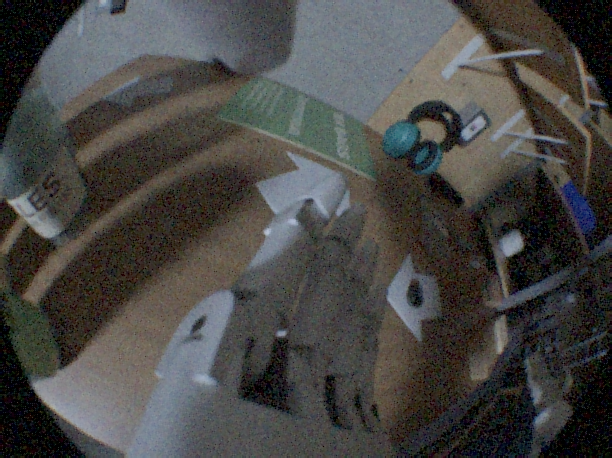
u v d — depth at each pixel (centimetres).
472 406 125.3
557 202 31.7
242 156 21.6
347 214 9.1
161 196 15.0
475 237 46.9
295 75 35.8
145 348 9.2
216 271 14.9
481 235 84.9
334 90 38.7
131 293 10.4
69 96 19.5
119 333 8.5
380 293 9.4
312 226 6.2
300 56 31.7
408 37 24.2
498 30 11.2
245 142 22.9
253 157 22.3
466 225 50.5
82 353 5.4
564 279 22.2
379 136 44.8
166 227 14.2
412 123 32.5
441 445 84.3
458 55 23.4
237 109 24.8
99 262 9.6
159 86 20.3
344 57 31.3
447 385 19.5
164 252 13.3
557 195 29.4
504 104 28.5
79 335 5.9
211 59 30.4
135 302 10.3
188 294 12.9
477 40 17.8
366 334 7.6
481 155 45.6
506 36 10.7
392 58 29.5
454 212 48.9
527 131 30.8
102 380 5.5
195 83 24.4
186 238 14.8
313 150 27.7
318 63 33.0
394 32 24.0
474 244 46.9
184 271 13.5
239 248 16.7
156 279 12.1
